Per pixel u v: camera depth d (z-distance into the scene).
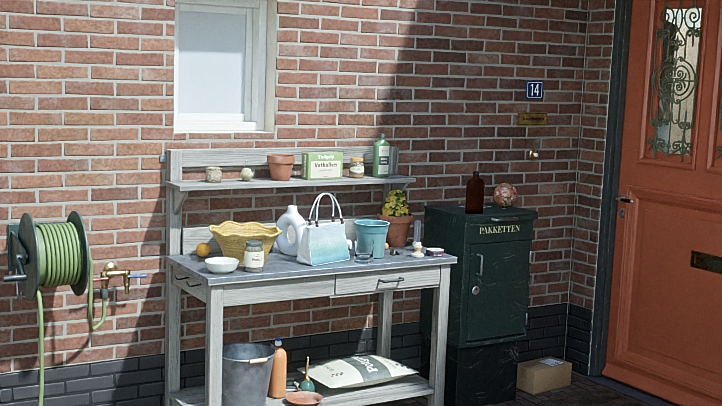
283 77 4.598
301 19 4.604
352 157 4.747
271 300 4.122
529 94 5.372
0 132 3.977
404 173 5.027
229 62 4.657
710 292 4.987
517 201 5.446
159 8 4.247
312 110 4.701
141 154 4.296
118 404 4.403
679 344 5.173
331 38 4.700
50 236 3.839
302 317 4.837
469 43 5.123
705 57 4.945
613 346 5.576
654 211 5.284
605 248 5.519
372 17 4.802
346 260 4.396
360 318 5.013
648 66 5.261
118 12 4.156
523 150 5.419
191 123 4.516
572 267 5.713
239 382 4.196
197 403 4.338
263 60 4.658
